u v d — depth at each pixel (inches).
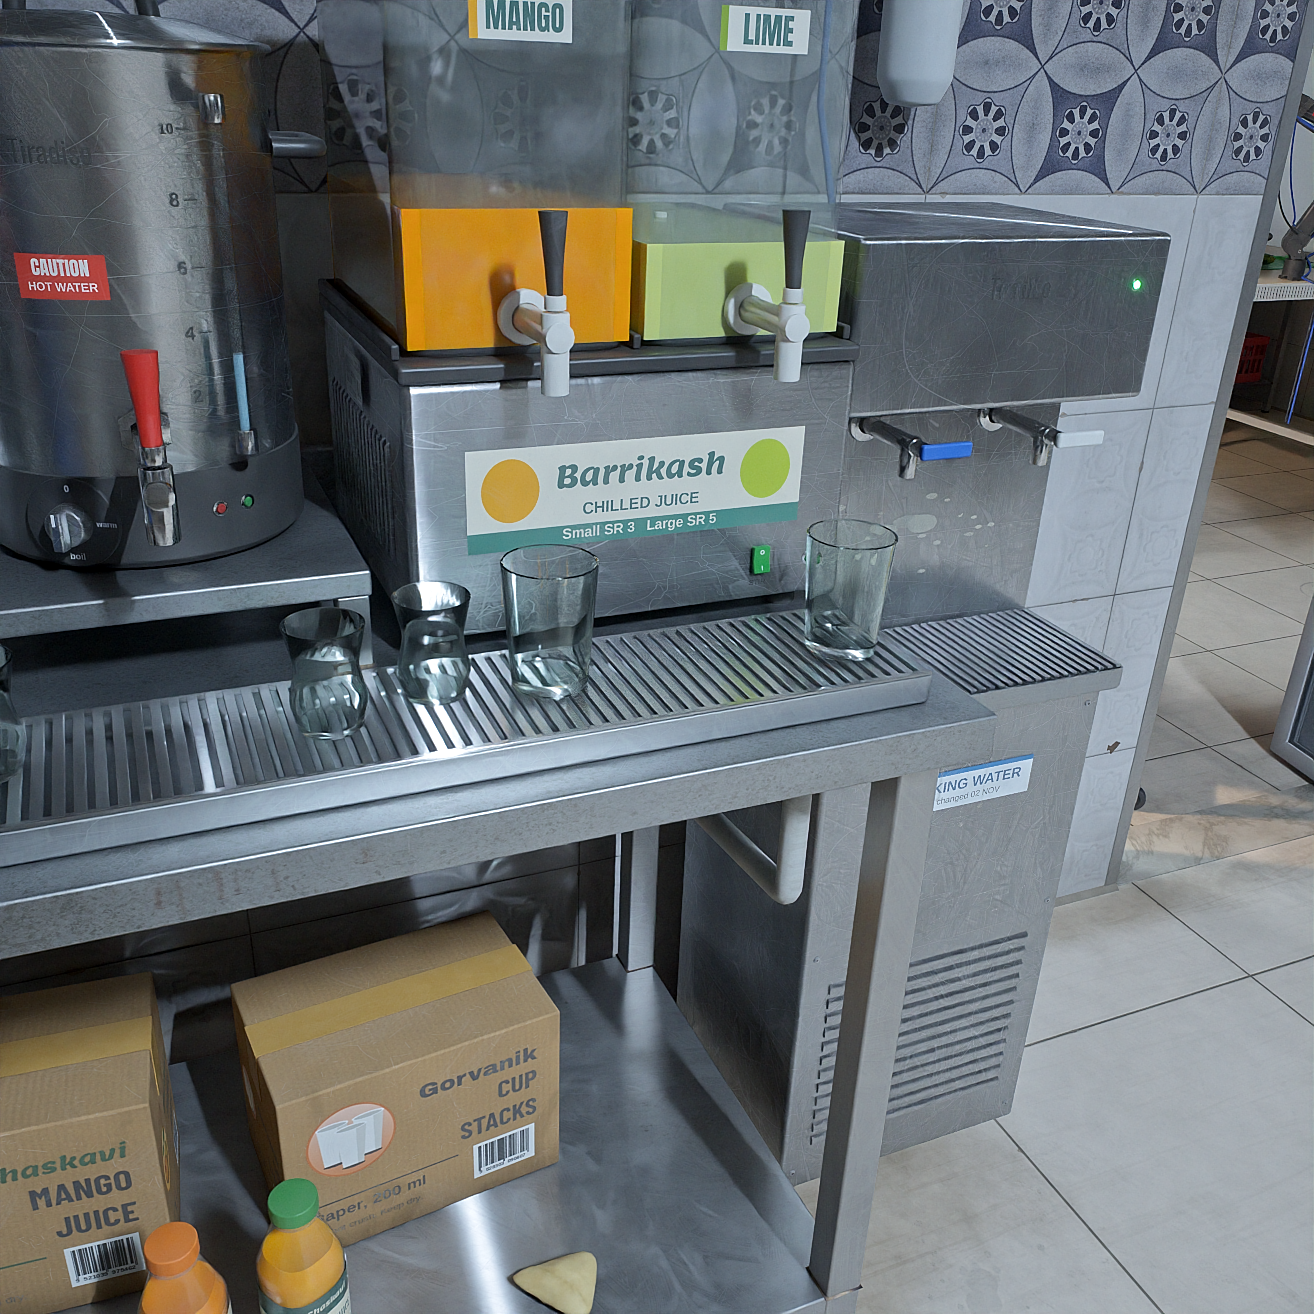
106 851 30.52
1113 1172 66.90
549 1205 54.01
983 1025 64.14
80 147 32.71
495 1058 51.65
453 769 33.47
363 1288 50.03
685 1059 62.27
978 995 63.22
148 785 31.25
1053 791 59.12
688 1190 55.02
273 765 34.23
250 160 36.13
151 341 35.27
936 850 57.56
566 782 34.28
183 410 36.45
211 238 35.40
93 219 33.49
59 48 31.65
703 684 37.58
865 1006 44.12
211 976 63.71
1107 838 88.07
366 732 36.10
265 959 64.57
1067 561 75.64
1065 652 56.81
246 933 63.50
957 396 49.07
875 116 58.99
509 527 39.62
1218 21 64.35
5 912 28.66
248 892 30.95
